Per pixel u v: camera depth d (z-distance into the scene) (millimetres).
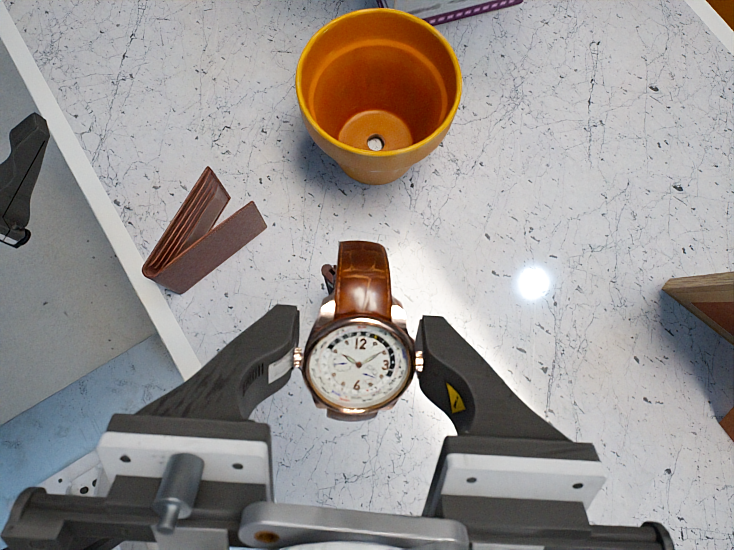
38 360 1269
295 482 472
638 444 488
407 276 521
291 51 577
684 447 489
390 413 489
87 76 563
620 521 472
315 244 526
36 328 1287
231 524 132
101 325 1293
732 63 590
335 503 469
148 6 586
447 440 138
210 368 164
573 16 599
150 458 130
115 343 1284
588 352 508
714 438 492
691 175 555
